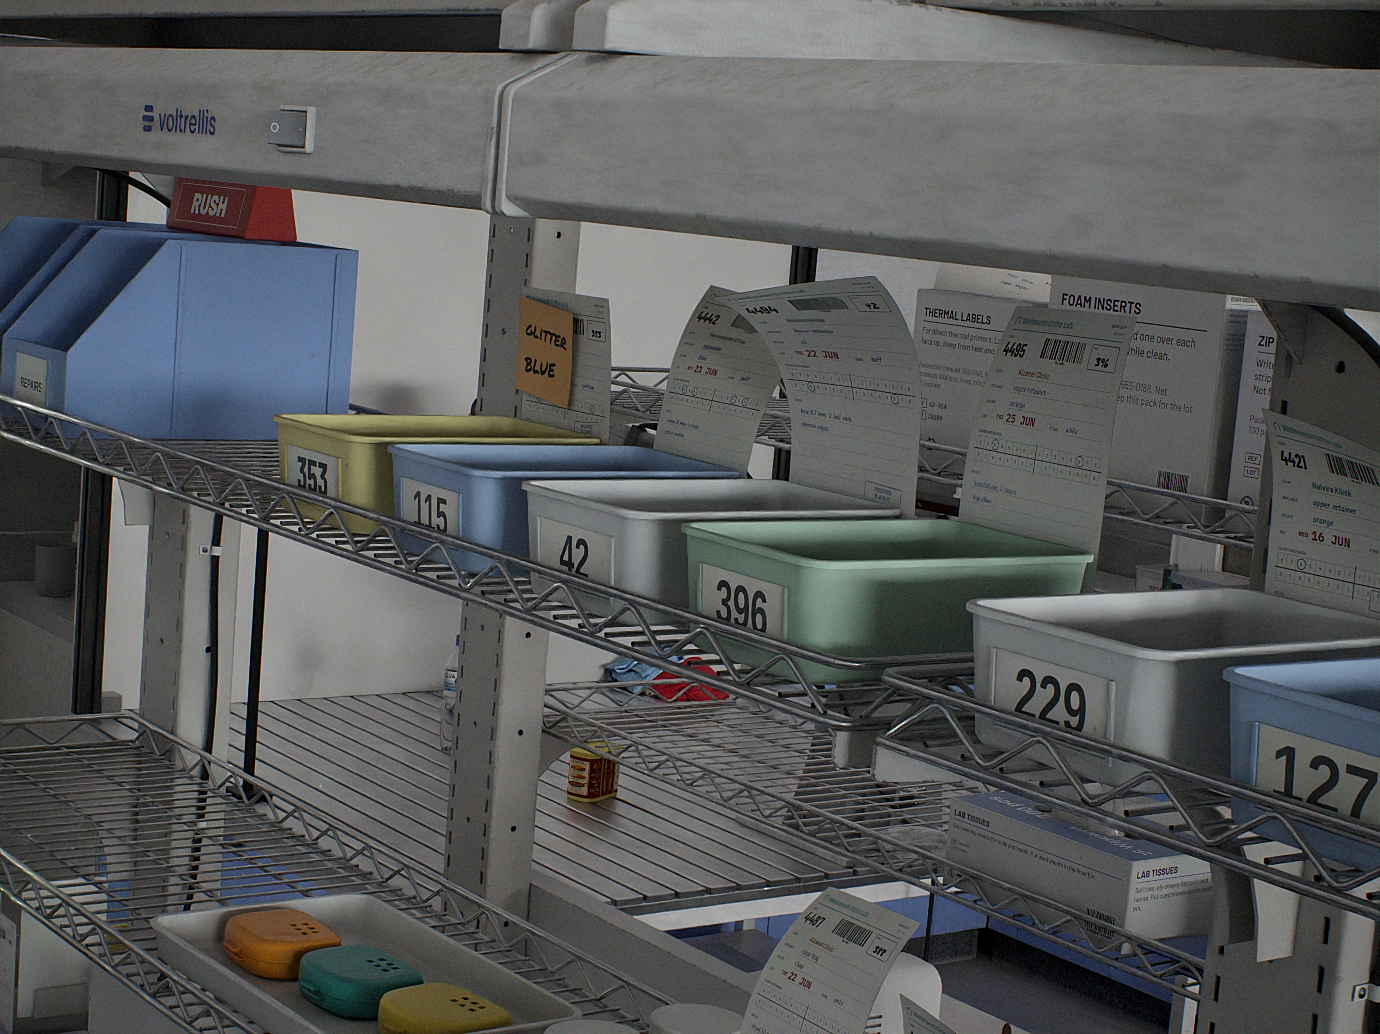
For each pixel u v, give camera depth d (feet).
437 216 15.555
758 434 7.597
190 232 6.793
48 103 4.249
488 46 6.135
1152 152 2.226
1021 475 4.239
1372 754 2.921
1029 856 6.717
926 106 2.472
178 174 3.913
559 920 8.452
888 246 2.544
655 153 2.833
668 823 13.275
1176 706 3.239
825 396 4.616
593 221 2.999
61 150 4.207
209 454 6.008
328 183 3.476
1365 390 4.067
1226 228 2.158
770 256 17.138
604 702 16.180
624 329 16.519
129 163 4.015
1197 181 2.184
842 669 3.809
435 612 16.001
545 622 4.239
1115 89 2.325
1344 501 3.663
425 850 12.360
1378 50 3.987
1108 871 6.486
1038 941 19.286
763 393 4.862
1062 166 2.317
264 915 5.865
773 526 4.130
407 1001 5.352
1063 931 6.632
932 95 2.491
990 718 3.370
